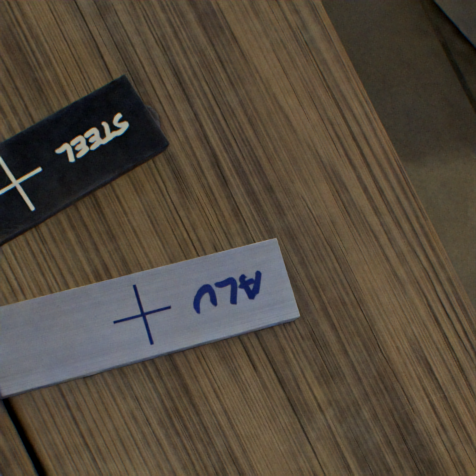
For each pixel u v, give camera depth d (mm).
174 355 453
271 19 481
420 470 469
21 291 444
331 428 463
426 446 471
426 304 479
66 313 438
